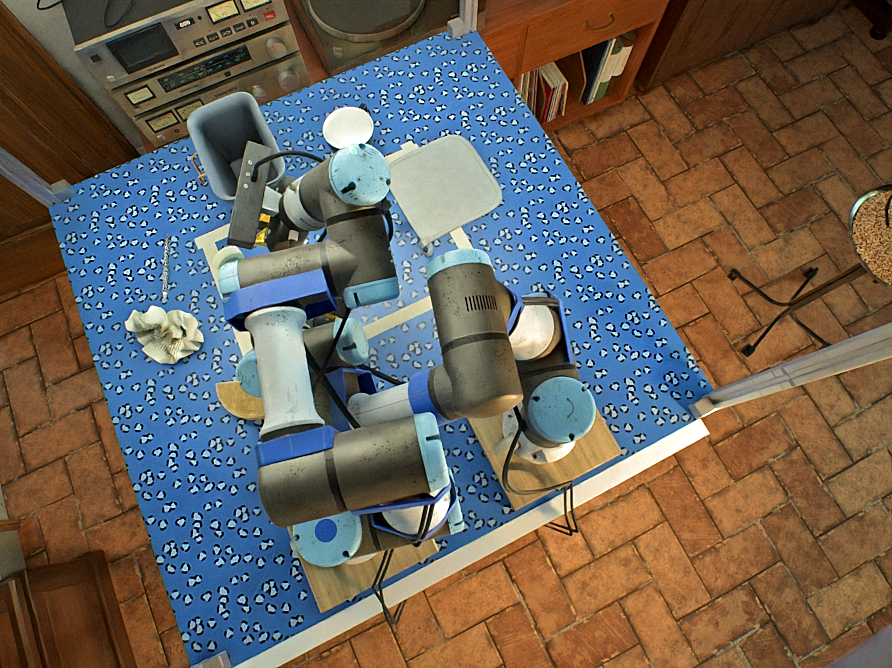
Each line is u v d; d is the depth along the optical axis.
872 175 2.069
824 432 1.781
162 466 0.904
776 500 1.719
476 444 0.908
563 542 1.692
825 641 1.596
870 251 1.315
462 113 1.105
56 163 1.544
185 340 0.940
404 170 1.056
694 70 2.226
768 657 1.587
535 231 1.024
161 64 1.099
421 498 0.514
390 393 0.594
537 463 0.882
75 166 1.592
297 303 0.542
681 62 2.046
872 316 1.898
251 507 0.883
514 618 1.630
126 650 1.583
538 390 0.712
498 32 1.395
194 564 0.857
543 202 1.042
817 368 0.646
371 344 0.962
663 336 0.960
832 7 2.191
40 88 1.312
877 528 1.689
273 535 0.869
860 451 1.761
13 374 1.875
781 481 1.737
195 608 0.838
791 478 1.739
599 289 0.988
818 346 1.869
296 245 0.661
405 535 0.644
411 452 0.472
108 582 1.648
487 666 1.592
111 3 1.028
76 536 1.714
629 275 0.995
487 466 0.897
